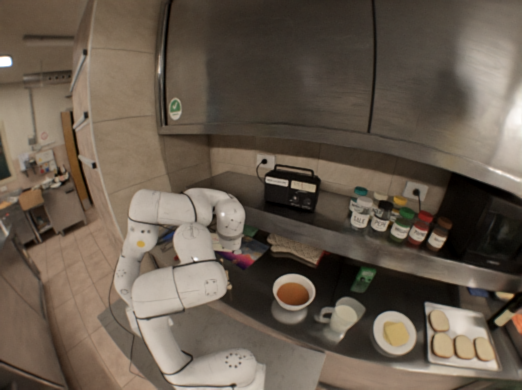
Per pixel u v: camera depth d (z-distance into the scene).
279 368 0.400
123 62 0.546
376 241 0.547
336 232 0.604
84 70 0.447
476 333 0.298
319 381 0.705
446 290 0.558
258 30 0.437
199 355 0.419
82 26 0.385
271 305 0.617
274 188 0.764
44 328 0.528
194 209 0.387
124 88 0.611
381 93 0.382
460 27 0.167
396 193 0.781
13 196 1.204
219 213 0.445
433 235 0.466
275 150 1.036
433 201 0.684
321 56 0.399
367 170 0.821
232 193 0.890
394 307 0.554
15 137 1.117
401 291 0.623
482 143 0.264
